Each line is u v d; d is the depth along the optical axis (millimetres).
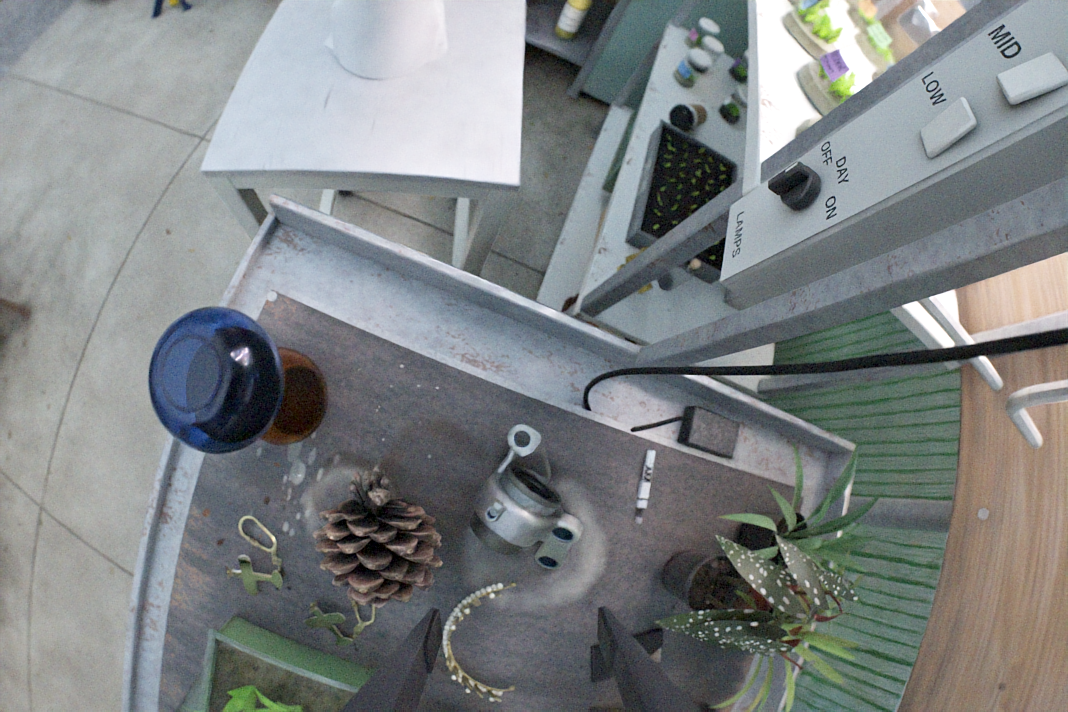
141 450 847
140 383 885
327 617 319
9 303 632
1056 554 199
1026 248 104
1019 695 153
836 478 560
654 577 453
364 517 302
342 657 326
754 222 293
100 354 840
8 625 430
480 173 490
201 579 295
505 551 359
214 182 405
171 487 312
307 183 453
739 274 295
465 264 757
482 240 658
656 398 511
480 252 705
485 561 401
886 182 172
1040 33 73
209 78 1109
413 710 111
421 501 395
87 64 891
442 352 442
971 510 329
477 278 415
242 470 341
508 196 527
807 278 262
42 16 759
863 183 189
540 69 1577
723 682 448
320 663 298
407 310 439
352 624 340
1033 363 305
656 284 759
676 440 508
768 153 323
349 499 345
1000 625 222
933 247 151
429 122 483
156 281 955
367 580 274
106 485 771
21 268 728
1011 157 104
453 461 415
